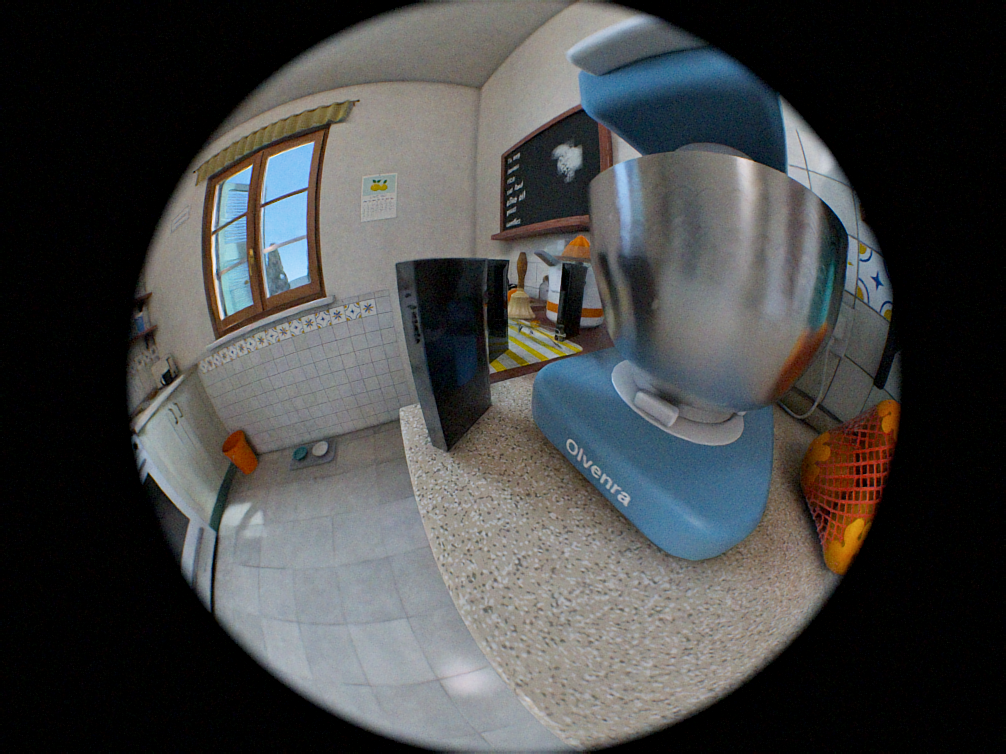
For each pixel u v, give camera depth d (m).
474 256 1.243
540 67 0.238
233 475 0.563
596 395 0.148
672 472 0.085
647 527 0.081
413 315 0.104
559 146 0.427
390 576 0.545
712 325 0.060
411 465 0.140
